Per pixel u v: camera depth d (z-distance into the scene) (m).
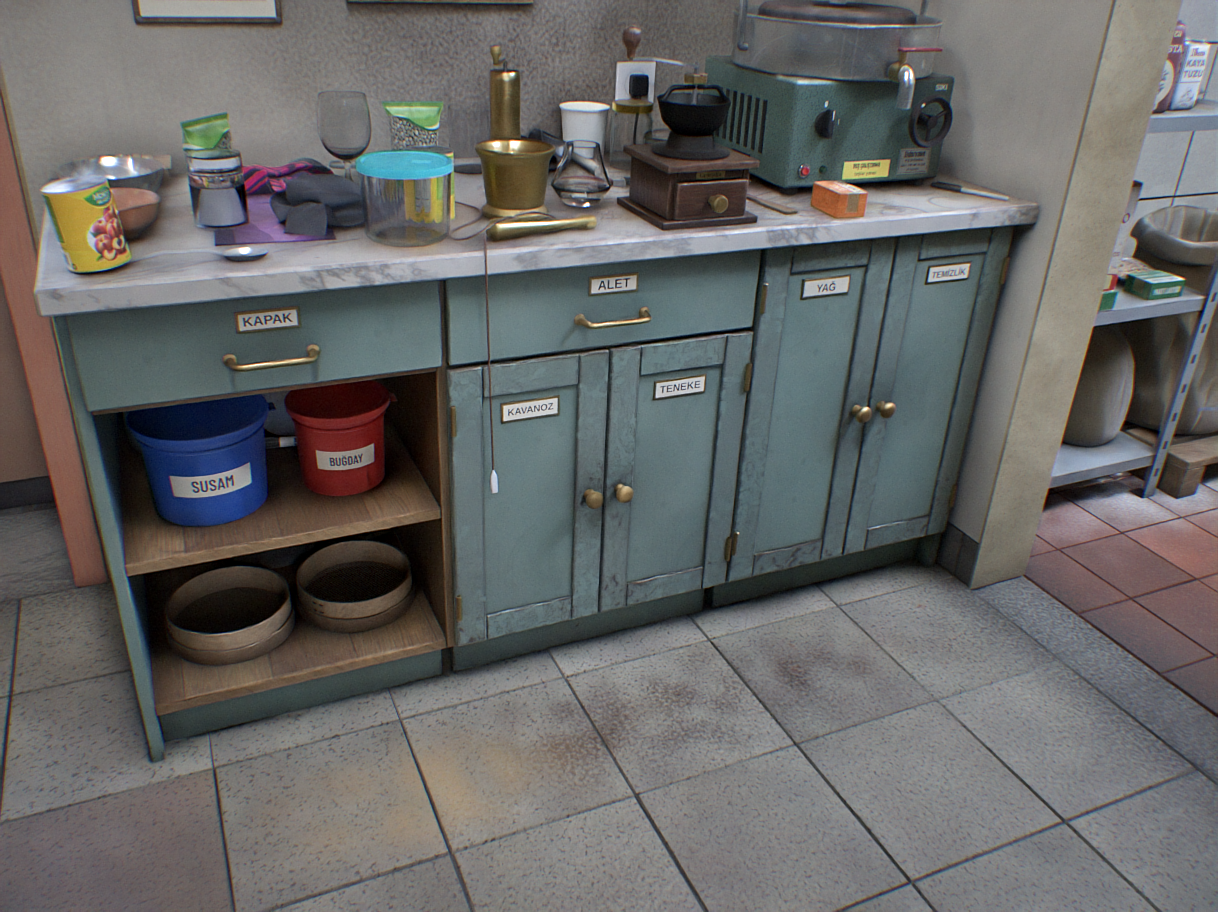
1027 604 2.110
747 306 1.687
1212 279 2.311
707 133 1.580
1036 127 1.808
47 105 1.651
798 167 1.773
